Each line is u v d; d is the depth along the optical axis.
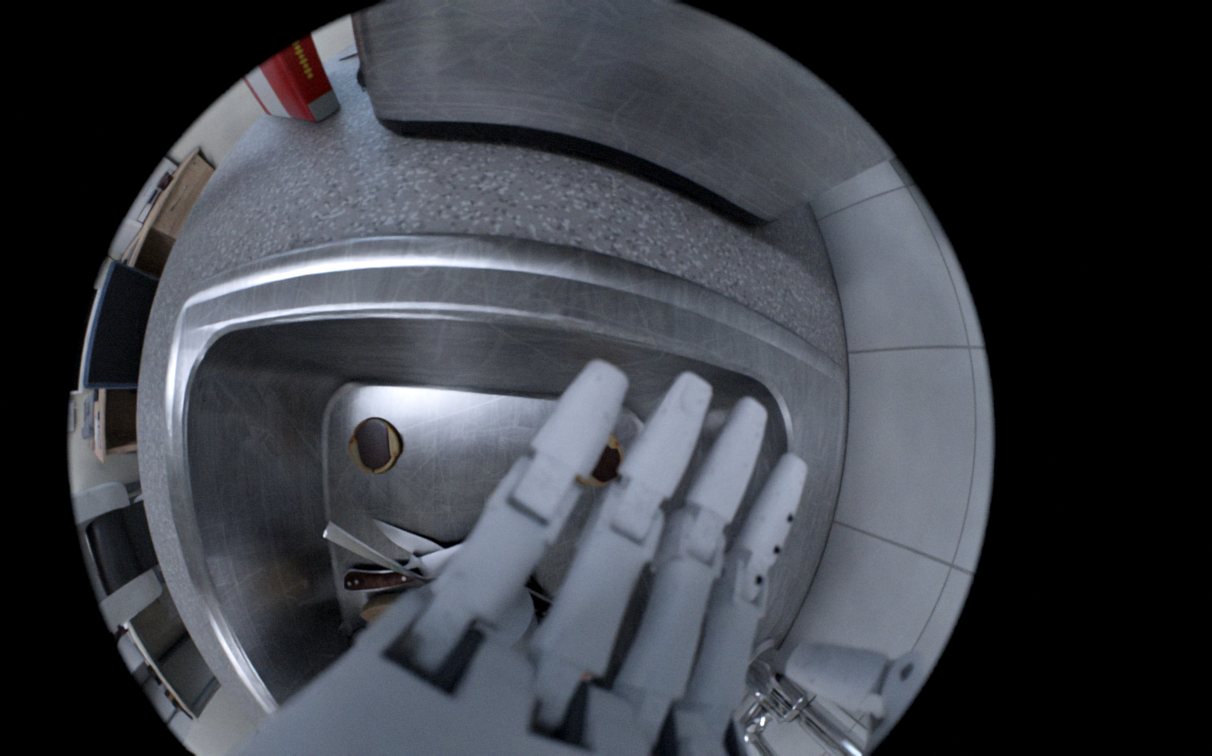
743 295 0.118
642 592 0.269
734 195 0.089
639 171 0.104
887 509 0.092
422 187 0.093
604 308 0.107
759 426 0.060
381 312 0.097
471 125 0.078
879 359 0.102
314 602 0.218
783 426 0.132
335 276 0.091
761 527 0.056
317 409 0.237
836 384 0.134
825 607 0.129
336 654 0.234
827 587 0.135
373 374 0.225
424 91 0.051
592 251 0.103
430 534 0.278
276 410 0.176
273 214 0.080
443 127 0.078
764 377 0.121
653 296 0.108
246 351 0.113
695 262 0.112
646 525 0.057
